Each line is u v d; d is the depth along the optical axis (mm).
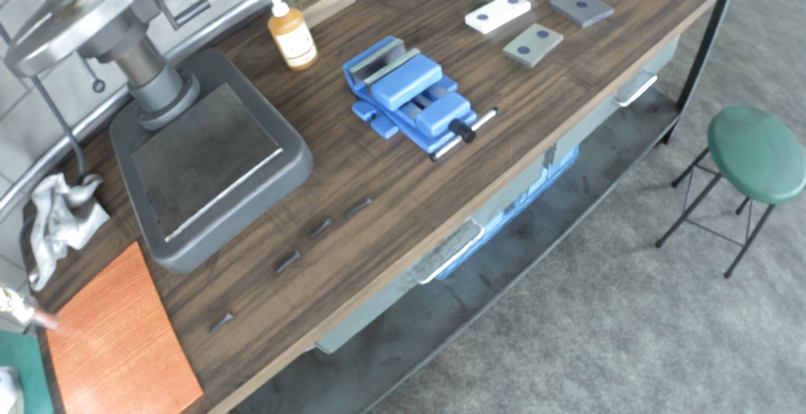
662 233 1322
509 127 624
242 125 640
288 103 735
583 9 726
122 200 700
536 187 1216
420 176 606
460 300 1149
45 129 775
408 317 1150
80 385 524
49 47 321
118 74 833
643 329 1184
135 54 597
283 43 717
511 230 1225
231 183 583
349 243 572
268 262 578
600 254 1330
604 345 1187
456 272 1191
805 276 1125
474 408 1170
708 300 1179
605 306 1244
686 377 1083
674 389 1076
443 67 712
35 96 713
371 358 1110
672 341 1146
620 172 1256
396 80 620
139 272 607
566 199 1243
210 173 601
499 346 1248
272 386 1111
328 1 830
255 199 586
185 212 573
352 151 651
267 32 874
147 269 609
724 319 1137
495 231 1218
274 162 598
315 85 746
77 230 628
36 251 591
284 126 632
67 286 626
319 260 566
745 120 949
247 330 533
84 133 856
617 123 1350
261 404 1089
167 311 567
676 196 1378
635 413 1070
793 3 1837
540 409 1134
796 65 1587
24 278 935
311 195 622
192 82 704
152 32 827
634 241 1329
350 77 668
